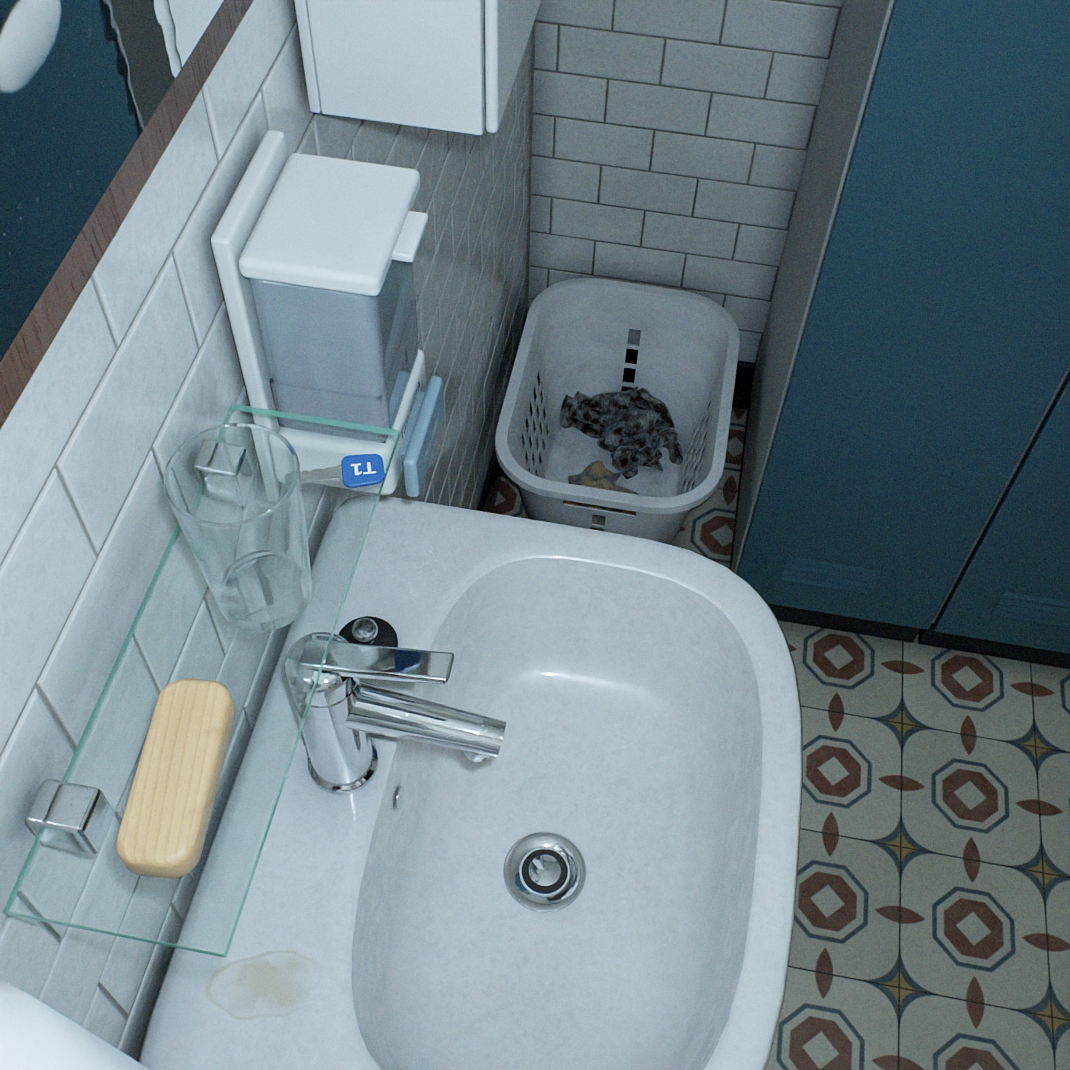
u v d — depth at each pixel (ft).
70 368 1.848
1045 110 3.830
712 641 3.348
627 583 3.370
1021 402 4.819
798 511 5.598
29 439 1.761
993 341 4.601
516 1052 2.998
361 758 2.842
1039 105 3.821
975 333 4.587
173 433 2.275
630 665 3.563
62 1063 1.066
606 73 5.787
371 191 2.407
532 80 5.883
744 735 3.212
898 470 5.259
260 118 2.451
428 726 2.661
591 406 7.152
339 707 2.606
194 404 2.353
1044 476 5.125
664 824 3.359
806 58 5.544
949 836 5.809
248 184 2.344
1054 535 5.408
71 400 1.867
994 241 4.249
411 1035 2.990
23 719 1.886
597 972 3.128
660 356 6.951
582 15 5.577
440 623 3.211
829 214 4.413
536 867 3.279
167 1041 2.575
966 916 5.585
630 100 5.879
